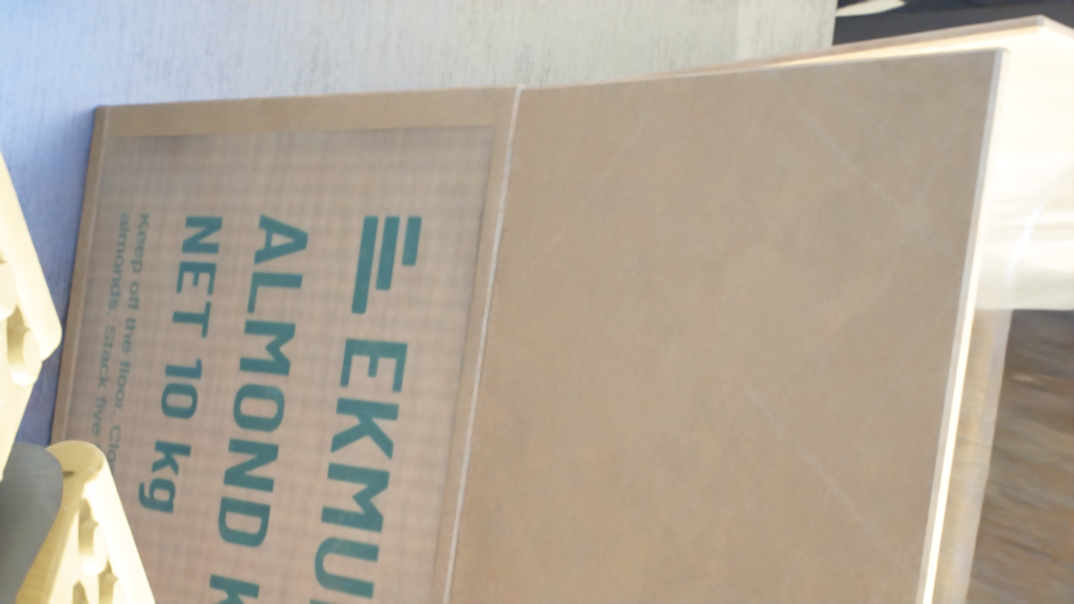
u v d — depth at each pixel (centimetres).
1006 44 42.0
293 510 55.4
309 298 55.6
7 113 62.1
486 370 50.6
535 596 48.3
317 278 55.5
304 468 55.2
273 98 57.6
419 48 72.2
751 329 43.8
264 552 56.1
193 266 59.5
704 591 44.1
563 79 76.9
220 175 59.0
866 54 43.9
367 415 53.5
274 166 57.2
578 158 48.6
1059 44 41.6
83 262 63.8
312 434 55.1
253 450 56.8
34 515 11.4
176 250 60.2
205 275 59.1
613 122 47.8
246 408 57.2
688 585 44.5
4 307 10.5
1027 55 42.7
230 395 57.8
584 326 47.9
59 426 63.9
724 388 44.2
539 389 48.9
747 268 44.0
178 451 59.3
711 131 45.3
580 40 77.2
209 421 58.4
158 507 59.8
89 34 63.7
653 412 45.8
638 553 45.8
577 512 47.5
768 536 42.8
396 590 52.2
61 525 11.5
